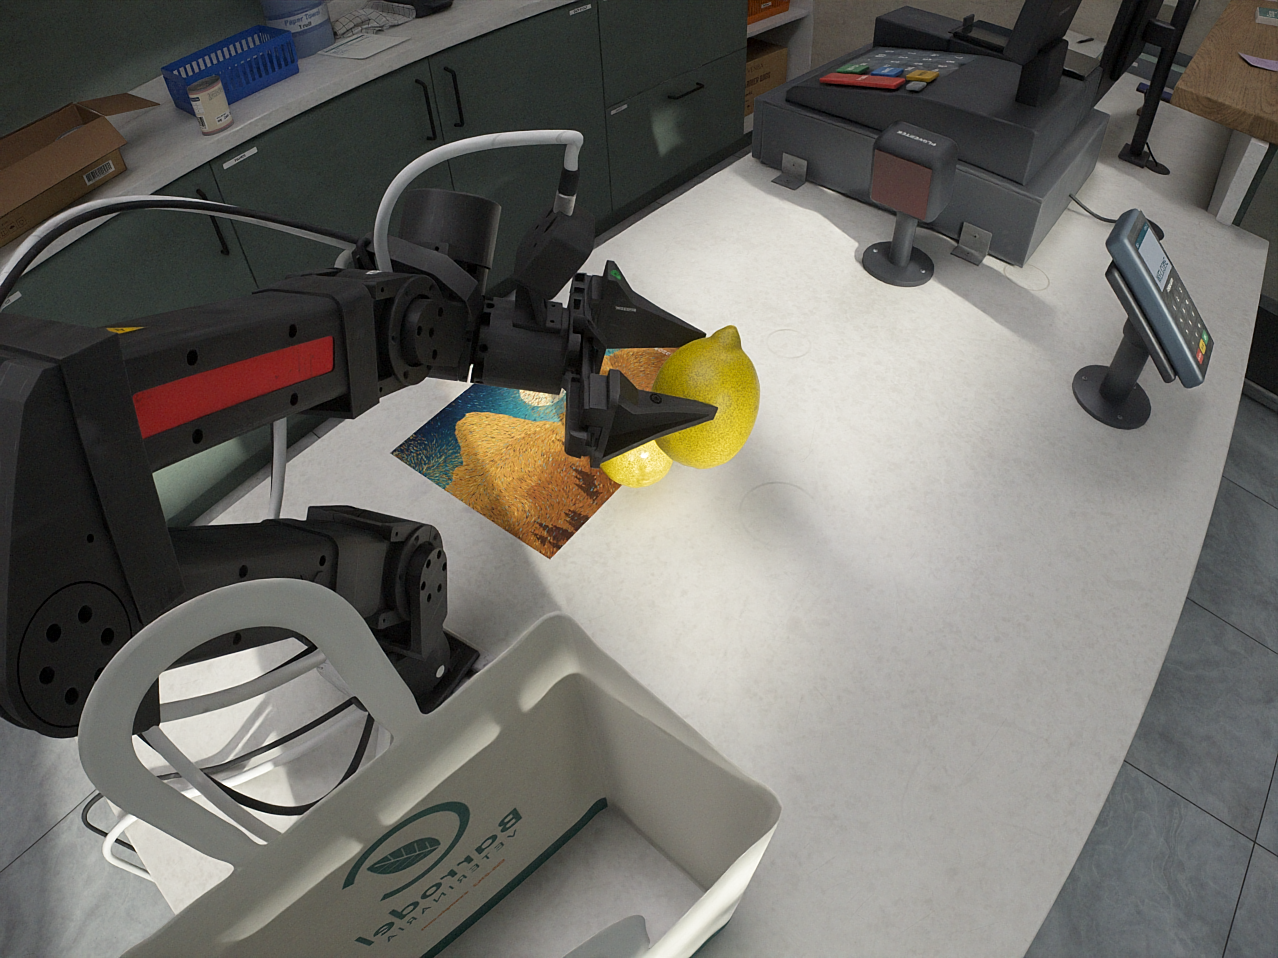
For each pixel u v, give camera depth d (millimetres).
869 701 545
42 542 179
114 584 210
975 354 788
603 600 614
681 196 1018
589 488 689
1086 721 516
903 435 716
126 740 167
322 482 709
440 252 429
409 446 733
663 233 957
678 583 621
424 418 758
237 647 301
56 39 1319
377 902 329
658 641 588
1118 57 1274
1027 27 715
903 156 750
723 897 293
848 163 966
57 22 1304
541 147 2122
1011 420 723
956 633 576
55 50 1329
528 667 309
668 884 467
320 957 317
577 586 623
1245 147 938
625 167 2451
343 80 1524
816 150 987
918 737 523
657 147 2522
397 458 724
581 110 2161
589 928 449
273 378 300
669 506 673
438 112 1789
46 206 1218
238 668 579
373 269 422
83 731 155
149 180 1293
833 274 888
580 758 418
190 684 569
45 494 179
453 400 772
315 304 322
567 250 411
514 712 322
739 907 454
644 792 394
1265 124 874
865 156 941
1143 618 568
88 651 200
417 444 734
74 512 190
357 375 357
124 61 1462
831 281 879
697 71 2465
